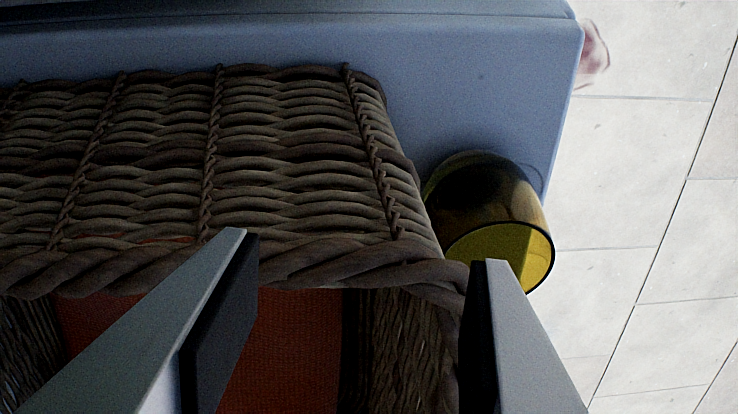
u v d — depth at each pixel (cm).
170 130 39.1
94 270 28.7
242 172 35.4
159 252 29.5
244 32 43.4
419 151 50.7
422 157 51.1
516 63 46.8
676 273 194.8
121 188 34.8
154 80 44.2
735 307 209.1
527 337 8.8
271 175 35.6
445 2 47.2
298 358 56.0
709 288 201.2
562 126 50.6
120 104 41.4
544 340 8.7
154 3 45.1
